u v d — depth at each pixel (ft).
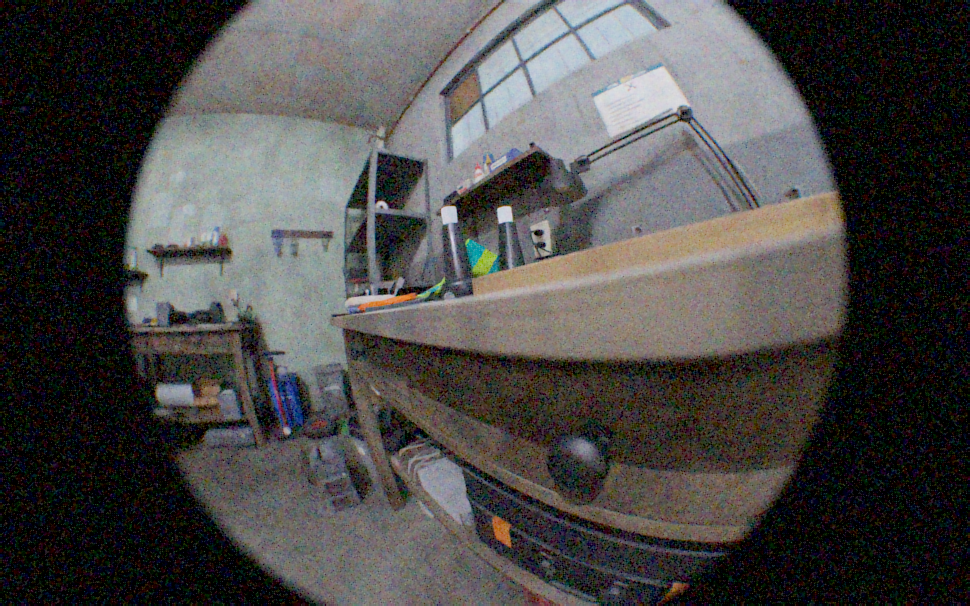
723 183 1.222
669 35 1.123
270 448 2.623
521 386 0.462
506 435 0.495
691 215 1.496
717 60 0.855
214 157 3.185
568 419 0.376
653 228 1.779
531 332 0.254
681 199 1.549
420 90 5.375
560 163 1.979
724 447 0.164
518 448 0.466
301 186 5.418
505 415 0.497
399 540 1.440
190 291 2.790
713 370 0.204
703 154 1.312
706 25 0.719
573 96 2.213
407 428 3.695
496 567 0.774
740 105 0.875
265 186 4.583
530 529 0.718
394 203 6.295
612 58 1.729
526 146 2.814
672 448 0.229
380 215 3.995
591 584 0.406
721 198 1.260
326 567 0.760
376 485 2.374
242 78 2.530
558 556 0.578
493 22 3.085
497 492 0.886
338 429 4.036
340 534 1.312
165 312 1.805
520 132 2.869
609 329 0.188
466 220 3.788
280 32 2.037
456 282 0.911
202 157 2.842
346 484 2.039
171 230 2.277
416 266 5.186
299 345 4.966
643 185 1.806
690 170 1.439
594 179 2.182
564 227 2.498
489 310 0.303
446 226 0.956
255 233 4.383
